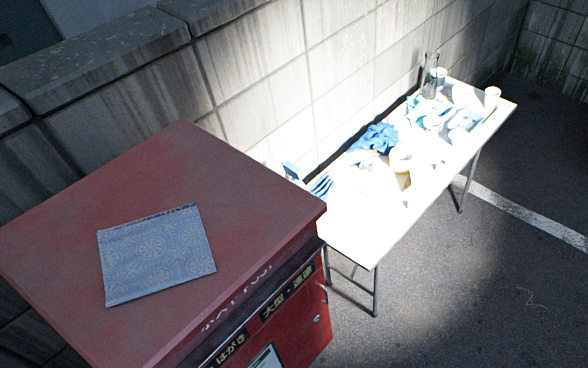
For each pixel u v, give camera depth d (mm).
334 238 1502
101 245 782
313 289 1106
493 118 1911
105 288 730
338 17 1416
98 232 802
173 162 924
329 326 1369
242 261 773
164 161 925
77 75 854
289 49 1309
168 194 868
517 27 3017
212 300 725
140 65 947
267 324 989
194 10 1007
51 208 842
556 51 3038
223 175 902
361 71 1693
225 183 888
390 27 1700
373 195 1622
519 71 3305
